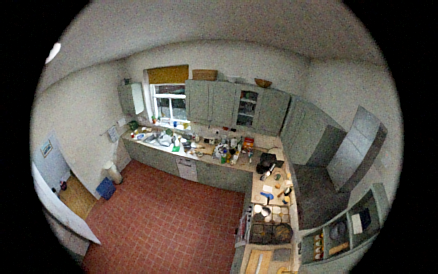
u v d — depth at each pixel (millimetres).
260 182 1687
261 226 1120
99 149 1817
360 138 314
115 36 526
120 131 2443
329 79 800
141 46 1300
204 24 803
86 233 616
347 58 387
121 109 2335
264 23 608
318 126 765
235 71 1668
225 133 2361
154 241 1376
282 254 728
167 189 2404
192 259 1225
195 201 2246
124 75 2073
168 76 2078
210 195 2400
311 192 593
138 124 2868
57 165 1048
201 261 1210
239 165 1981
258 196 1481
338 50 396
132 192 2143
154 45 1466
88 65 907
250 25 726
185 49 1598
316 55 880
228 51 1501
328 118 773
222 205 2209
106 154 2046
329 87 828
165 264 1038
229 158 2114
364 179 290
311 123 887
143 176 2590
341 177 440
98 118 1683
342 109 646
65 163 1483
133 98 2056
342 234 224
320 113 854
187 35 1178
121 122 2325
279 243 886
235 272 794
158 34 938
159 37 1071
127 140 2468
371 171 233
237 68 1632
